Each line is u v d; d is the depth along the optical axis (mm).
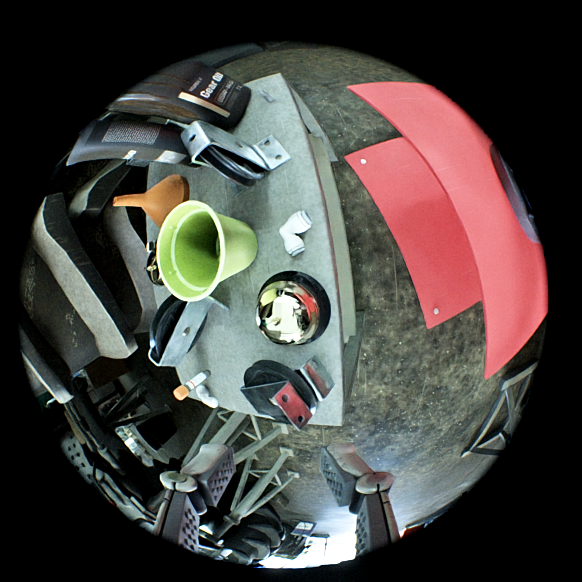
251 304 268
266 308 209
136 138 108
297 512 1460
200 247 243
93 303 269
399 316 661
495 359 176
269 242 239
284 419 263
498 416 434
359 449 859
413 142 164
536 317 94
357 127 516
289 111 179
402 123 155
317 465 1002
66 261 180
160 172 279
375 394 760
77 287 227
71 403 359
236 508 656
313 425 916
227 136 152
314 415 278
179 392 262
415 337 651
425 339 636
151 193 227
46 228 96
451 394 615
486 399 509
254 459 1211
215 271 249
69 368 215
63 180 108
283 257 238
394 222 580
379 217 606
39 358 89
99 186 217
